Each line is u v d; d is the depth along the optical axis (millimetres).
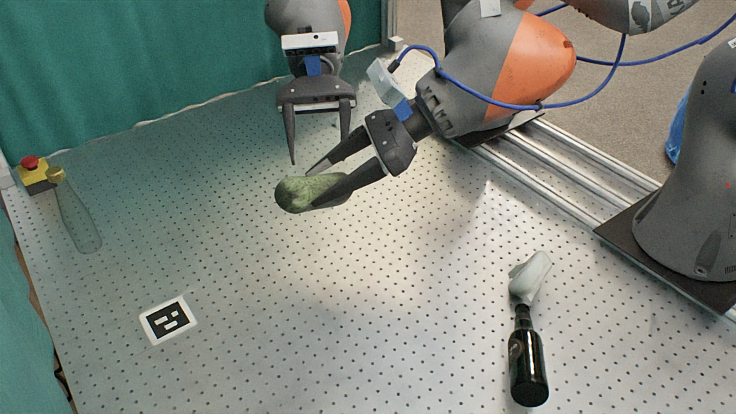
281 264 1209
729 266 1070
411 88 1758
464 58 735
